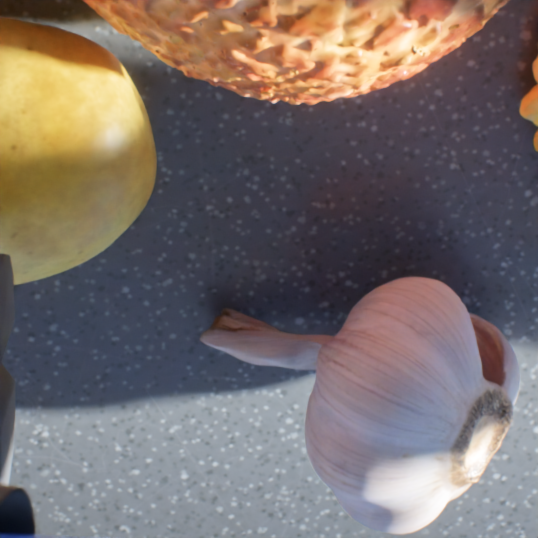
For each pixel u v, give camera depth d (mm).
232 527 413
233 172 361
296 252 373
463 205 368
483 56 350
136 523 411
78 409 392
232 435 398
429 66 350
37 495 405
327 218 368
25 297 375
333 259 374
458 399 342
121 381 389
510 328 386
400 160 362
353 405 336
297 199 366
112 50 345
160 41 295
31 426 394
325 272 376
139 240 369
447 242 373
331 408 342
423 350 338
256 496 408
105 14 299
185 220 367
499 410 354
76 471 402
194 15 283
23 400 390
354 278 377
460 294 380
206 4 280
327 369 343
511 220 371
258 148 359
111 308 378
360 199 366
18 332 380
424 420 337
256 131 356
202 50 292
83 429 395
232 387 391
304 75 294
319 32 283
